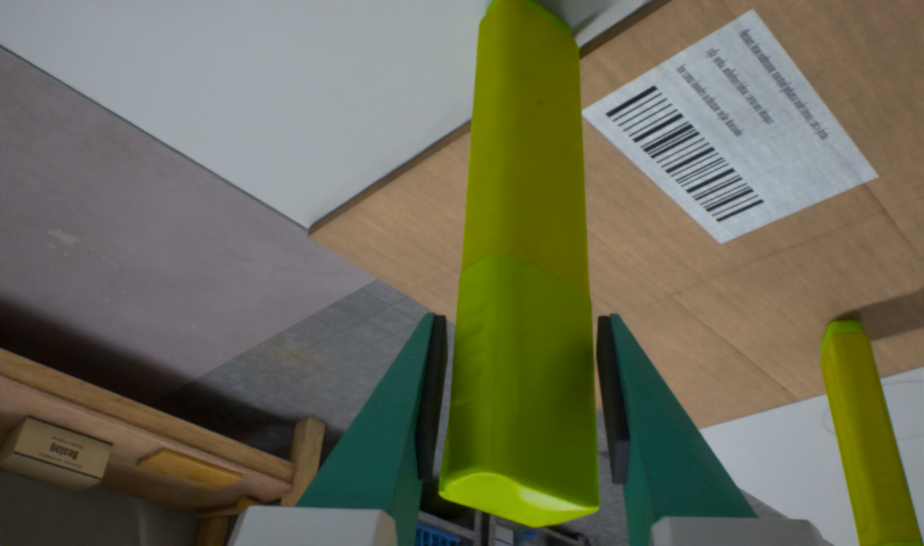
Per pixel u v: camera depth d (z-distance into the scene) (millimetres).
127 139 1549
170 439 2214
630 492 111
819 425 366
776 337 297
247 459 2369
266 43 205
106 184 1668
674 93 204
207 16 199
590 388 136
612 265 267
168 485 2481
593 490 125
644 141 218
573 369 135
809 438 378
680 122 212
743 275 266
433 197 244
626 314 291
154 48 209
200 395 2496
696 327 295
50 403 2021
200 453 2256
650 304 285
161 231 1793
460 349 133
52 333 2226
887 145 213
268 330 2130
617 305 287
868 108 203
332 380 2348
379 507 94
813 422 364
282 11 196
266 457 2419
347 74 212
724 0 180
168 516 2722
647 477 97
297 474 2456
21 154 1606
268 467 2411
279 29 201
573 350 137
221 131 233
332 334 2124
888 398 340
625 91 204
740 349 306
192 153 242
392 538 88
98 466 2165
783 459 401
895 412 350
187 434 2257
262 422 2636
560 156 162
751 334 297
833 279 265
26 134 1555
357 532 86
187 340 2206
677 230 249
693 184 231
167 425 2223
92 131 1537
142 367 2363
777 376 321
